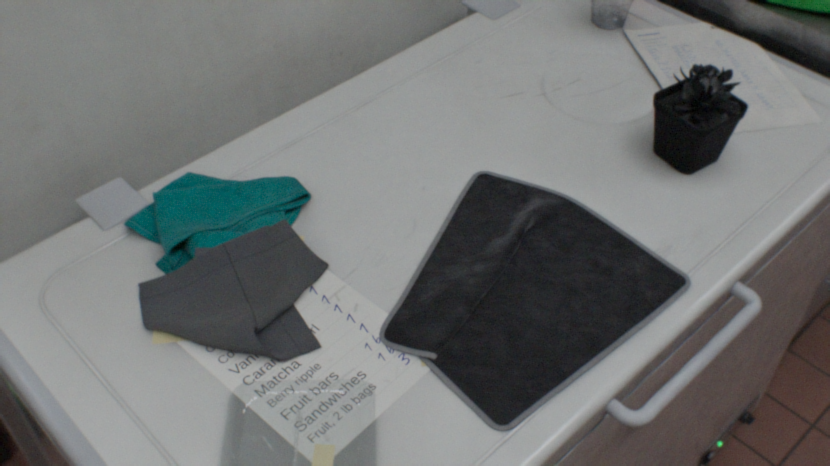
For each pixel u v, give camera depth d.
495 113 1.335
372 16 1.492
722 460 1.877
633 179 1.228
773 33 1.484
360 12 1.466
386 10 1.508
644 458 1.312
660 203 1.193
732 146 1.279
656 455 1.366
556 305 1.061
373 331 1.035
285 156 1.263
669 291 1.075
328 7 1.408
